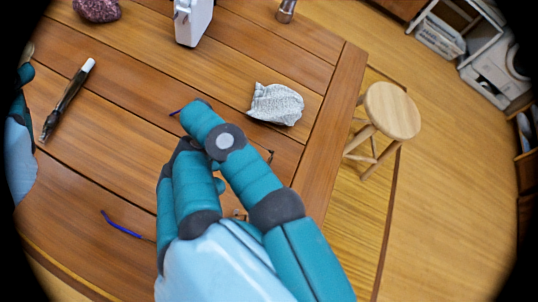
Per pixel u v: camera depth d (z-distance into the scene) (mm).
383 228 1131
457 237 1245
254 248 63
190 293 58
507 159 1746
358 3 1979
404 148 1395
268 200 70
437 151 1479
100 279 193
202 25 321
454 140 1587
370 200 1176
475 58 1913
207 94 304
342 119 352
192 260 59
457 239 1239
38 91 239
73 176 220
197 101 87
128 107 266
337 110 357
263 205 70
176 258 61
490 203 1452
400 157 1355
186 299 59
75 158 227
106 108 257
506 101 1961
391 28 1965
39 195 202
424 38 2042
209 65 323
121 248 209
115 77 276
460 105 1807
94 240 204
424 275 1089
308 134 323
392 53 1792
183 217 69
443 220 1263
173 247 63
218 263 58
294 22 416
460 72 2029
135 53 298
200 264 58
